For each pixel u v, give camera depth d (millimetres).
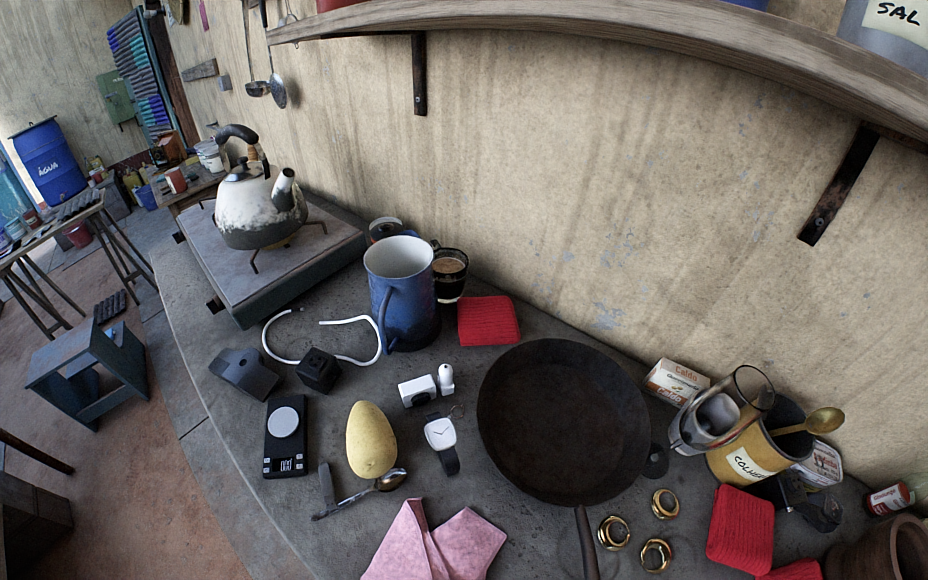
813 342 263
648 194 348
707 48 139
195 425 1090
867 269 187
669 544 262
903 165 126
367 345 513
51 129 1707
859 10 71
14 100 1419
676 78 257
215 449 1024
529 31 328
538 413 415
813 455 258
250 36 737
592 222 423
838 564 154
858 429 233
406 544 280
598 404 421
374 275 404
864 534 143
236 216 493
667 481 324
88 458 855
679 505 297
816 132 182
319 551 275
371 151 665
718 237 310
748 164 249
